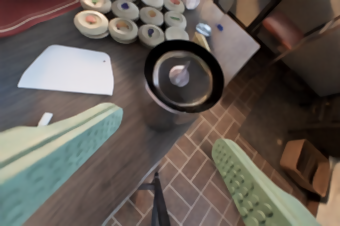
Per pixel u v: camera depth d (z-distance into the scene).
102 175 0.175
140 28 0.253
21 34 0.205
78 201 0.160
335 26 0.741
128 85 0.226
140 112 0.217
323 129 1.018
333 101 1.126
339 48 1.144
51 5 0.235
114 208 0.168
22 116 0.172
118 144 0.193
